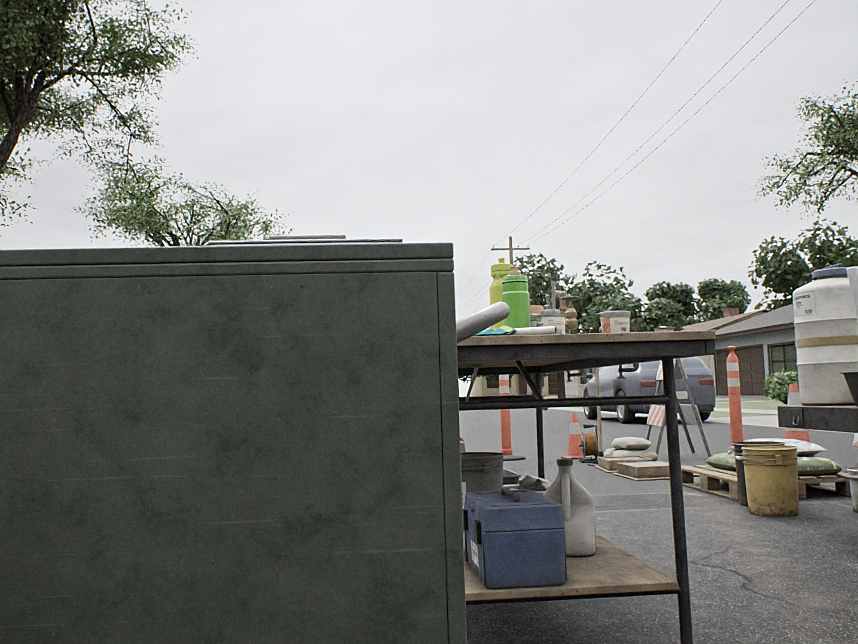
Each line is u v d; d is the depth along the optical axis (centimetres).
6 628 88.0
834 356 367.9
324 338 93.6
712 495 523.6
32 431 90.1
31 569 88.8
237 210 1493.3
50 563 89.0
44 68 697.6
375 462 92.8
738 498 491.7
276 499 91.5
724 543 365.8
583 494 225.7
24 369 90.7
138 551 89.8
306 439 92.4
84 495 89.9
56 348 91.2
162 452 91.0
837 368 366.9
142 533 90.0
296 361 93.1
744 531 393.5
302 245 94.5
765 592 278.1
